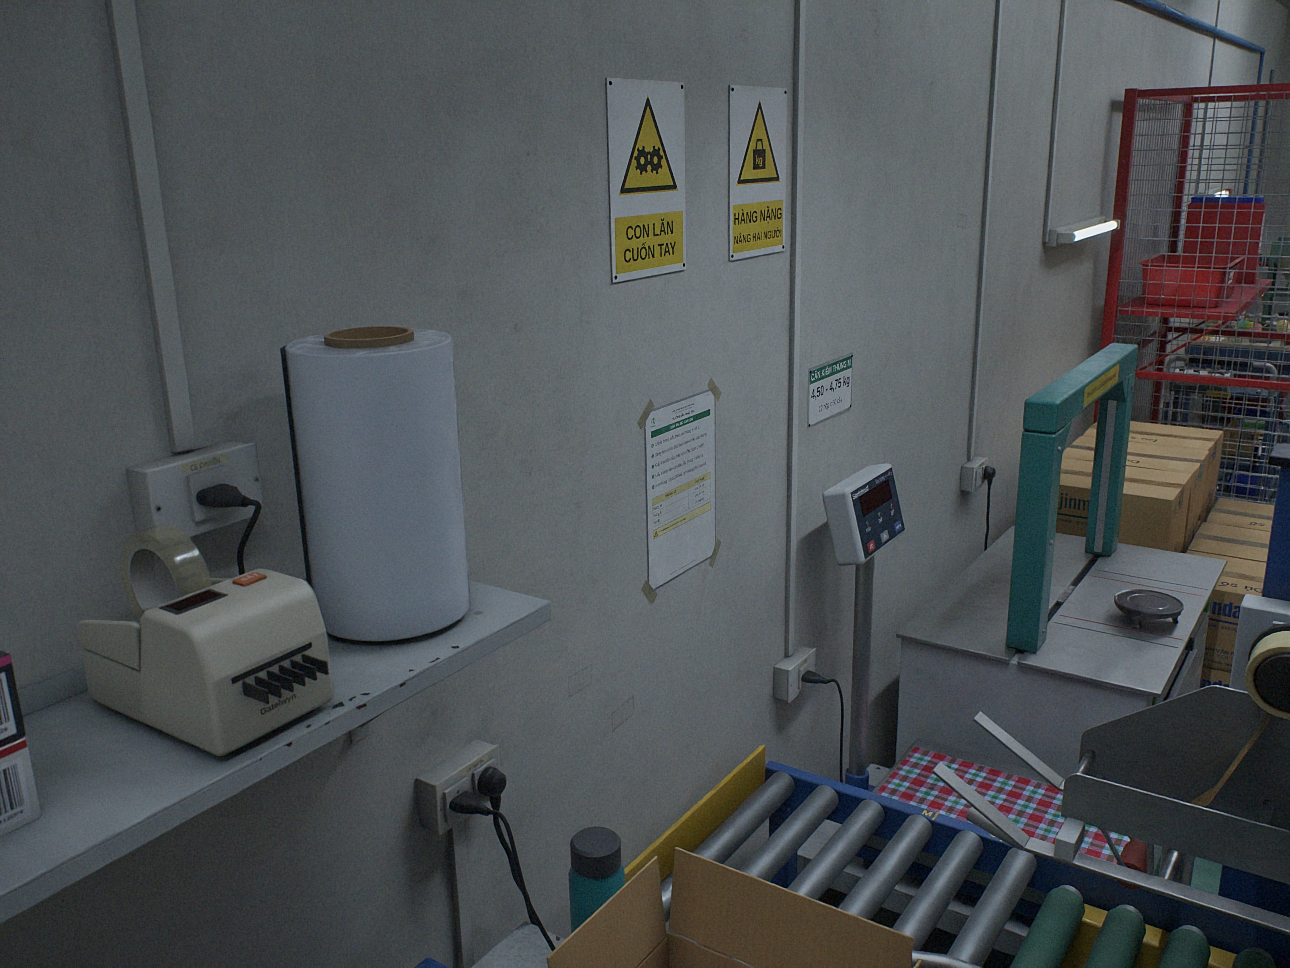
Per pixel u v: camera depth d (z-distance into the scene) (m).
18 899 0.761
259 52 1.095
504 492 1.497
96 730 0.962
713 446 1.940
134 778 0.886
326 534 1.085
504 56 1.378
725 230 1.873
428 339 1.099
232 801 1.197
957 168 2.740
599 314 1.615
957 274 2.849
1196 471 3.443
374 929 1.409
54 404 0.977
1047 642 2.544
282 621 0.934
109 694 0.972
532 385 1.513
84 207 0.974
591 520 1.672
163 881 1.140
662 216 1.707
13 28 0.906
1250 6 6.152
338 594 1.098
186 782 0.878
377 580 1.086
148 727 0.965
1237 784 1.440
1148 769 1.501
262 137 1.111
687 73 1.713
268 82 1.108
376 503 1.064
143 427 1.050
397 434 1.052
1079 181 3.703
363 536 1.073
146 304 1.035
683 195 1.746
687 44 1.702
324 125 1.171
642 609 1.827
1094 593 2.810
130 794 0.863
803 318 2.161
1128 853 1.500
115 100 0.983
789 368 2.138
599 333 1.622
